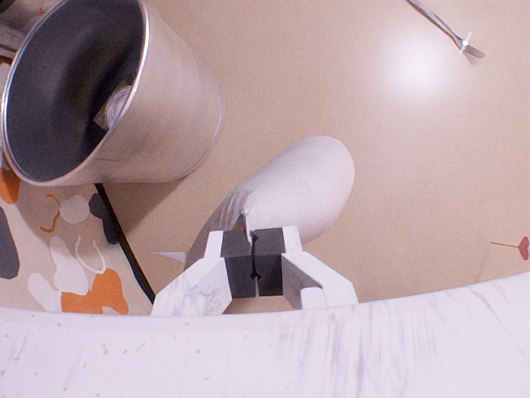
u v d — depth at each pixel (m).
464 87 0.461
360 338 0.056
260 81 0.503
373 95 0.485
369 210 0.511
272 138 0.513
